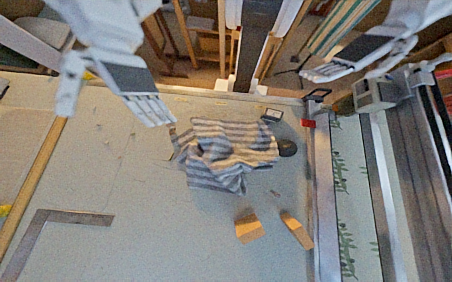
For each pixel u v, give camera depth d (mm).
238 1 307
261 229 274
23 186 314
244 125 401
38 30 810
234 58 1332
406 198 266
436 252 222
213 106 414
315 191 353
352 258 334
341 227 350
